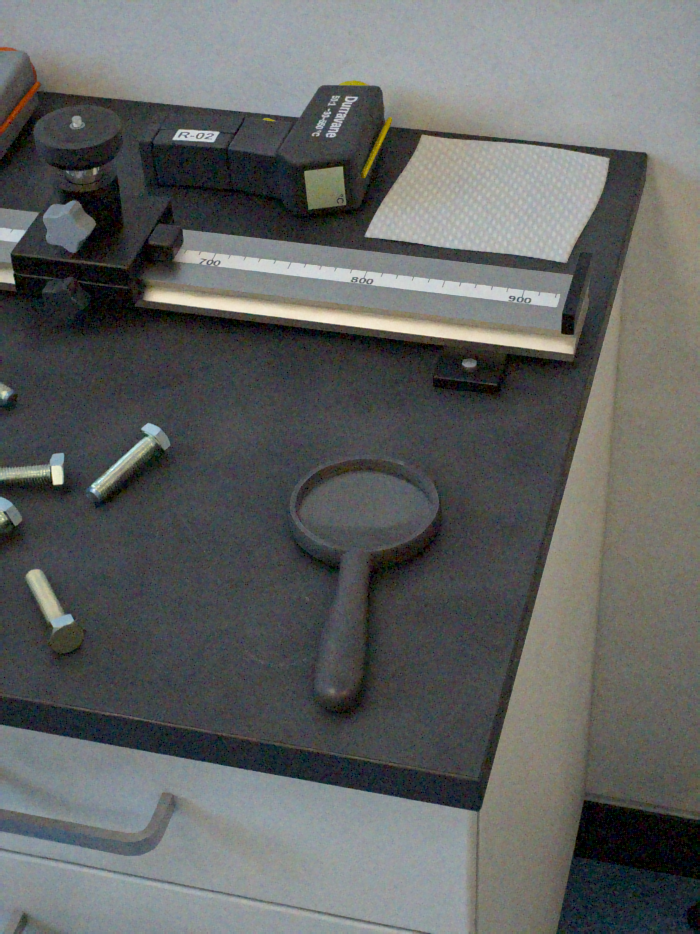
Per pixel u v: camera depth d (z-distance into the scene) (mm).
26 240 1159
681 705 1658
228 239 1181
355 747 886
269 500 1028
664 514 1520
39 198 1285
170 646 943
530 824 1253
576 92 1294
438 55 1303
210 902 1052
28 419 1092
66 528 1016
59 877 1075
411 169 1296
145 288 1162
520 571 977
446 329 1119
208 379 1117
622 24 1252
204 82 1367
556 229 1230
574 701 1476
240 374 1120
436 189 1275
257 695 915
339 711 899
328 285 1137
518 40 1279
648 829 1763
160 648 942
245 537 1005
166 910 1069
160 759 979
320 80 1340
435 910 1002
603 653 1641
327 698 893
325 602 964
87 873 1065
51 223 1125
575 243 1218
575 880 1796
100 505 1030
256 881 1027
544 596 1132
